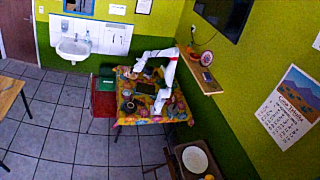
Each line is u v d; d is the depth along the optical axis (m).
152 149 1.435
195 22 1.824
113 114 1.502
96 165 1.181
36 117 1.573
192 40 1.821
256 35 0.912
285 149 0.453
